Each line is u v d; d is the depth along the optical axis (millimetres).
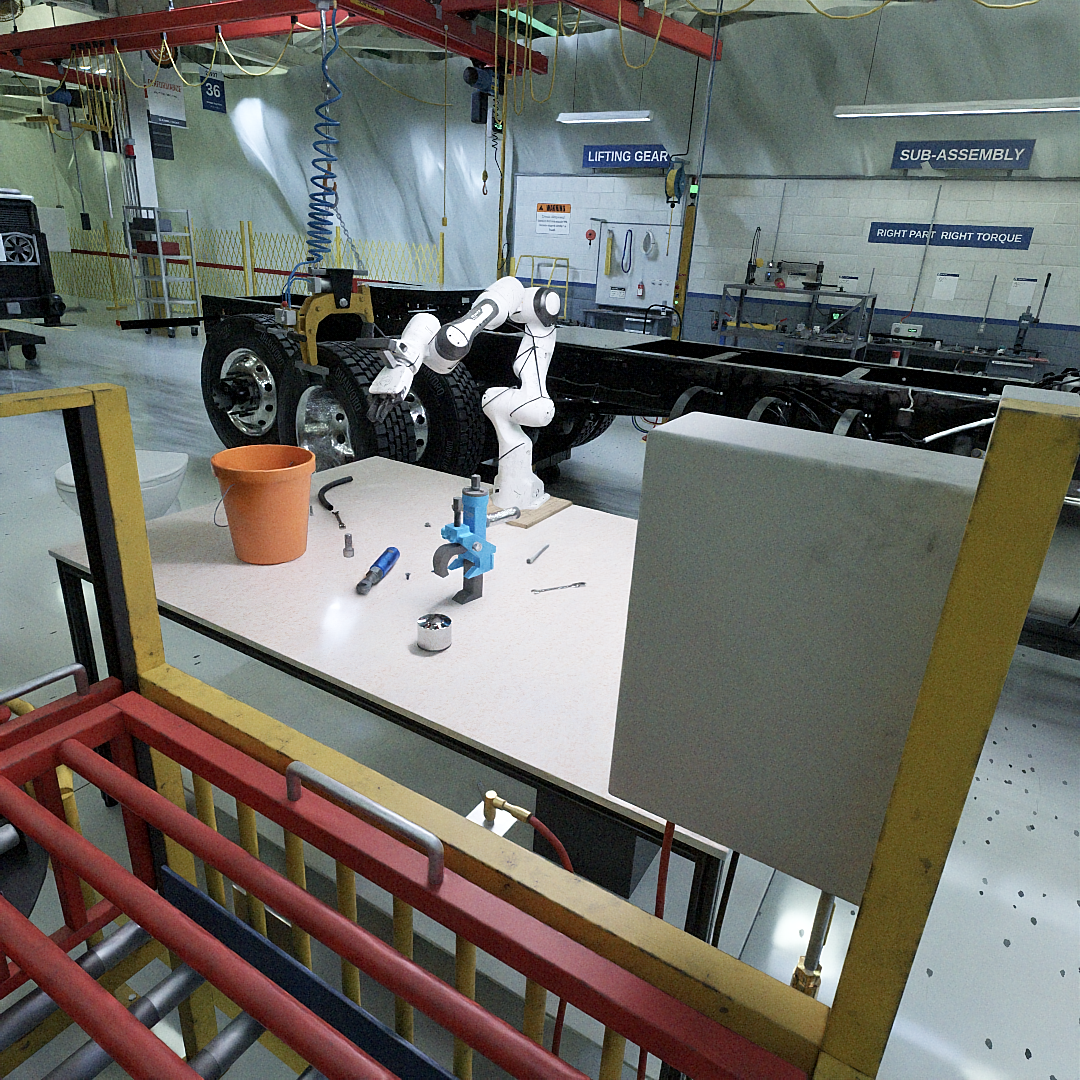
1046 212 7705
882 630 624
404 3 6444
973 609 535
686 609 716
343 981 1184
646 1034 735
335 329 5179
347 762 1060
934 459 639
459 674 1556
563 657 1645
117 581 1165
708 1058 701
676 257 9756
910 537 592
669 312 10079
